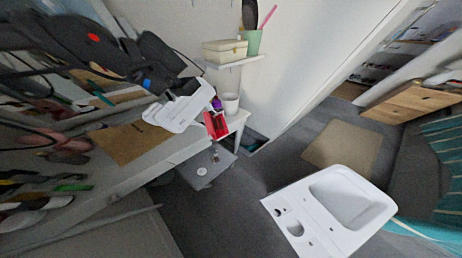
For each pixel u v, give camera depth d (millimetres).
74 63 143
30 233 234
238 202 849
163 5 353
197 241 704
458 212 511
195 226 754
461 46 977
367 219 502
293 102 671
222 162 641
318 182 775
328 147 1180
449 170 695
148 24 363
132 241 525
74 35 125
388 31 448
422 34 1560
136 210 605
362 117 1528
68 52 133
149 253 541
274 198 557
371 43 408
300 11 400
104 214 527
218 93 820
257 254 665
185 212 808
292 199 545
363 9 319
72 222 310
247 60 524
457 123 861
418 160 882
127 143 382
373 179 960
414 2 334
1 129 337
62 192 281
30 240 262
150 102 557
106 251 425
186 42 463
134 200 741
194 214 799
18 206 202
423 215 608
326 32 394
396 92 1257
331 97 1893
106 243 445
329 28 383
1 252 236
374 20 319
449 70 1084
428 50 1084
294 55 503
